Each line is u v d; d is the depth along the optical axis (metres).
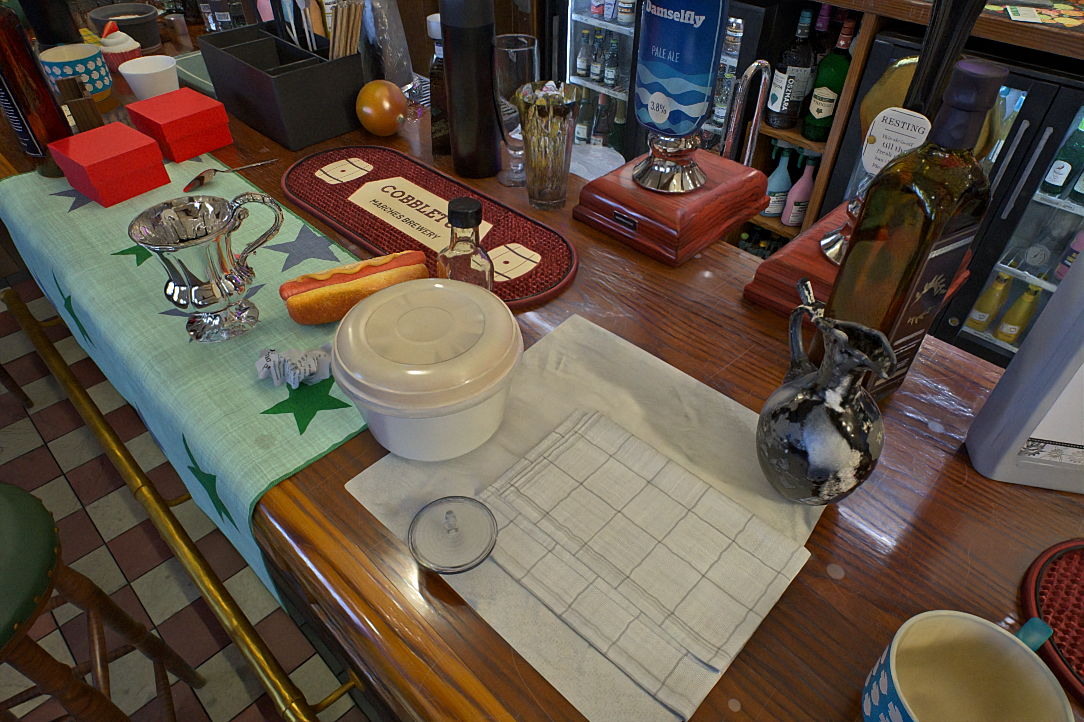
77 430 1.961
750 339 0.687
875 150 0.623
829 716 0.419
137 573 1.623
